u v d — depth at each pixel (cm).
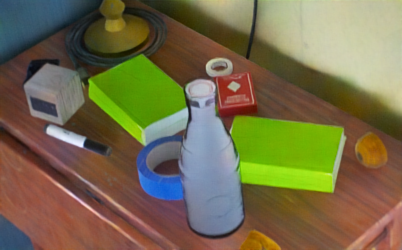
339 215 154.3
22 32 199.3
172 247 153.0
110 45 189.3
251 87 176.2
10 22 196.0
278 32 188.4
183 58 187.4
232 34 199.7
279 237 152.0
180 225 155.6
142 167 160.8
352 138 167.1
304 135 162.6
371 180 159.4
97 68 187.3
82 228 170.3
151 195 160.9
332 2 172.7
